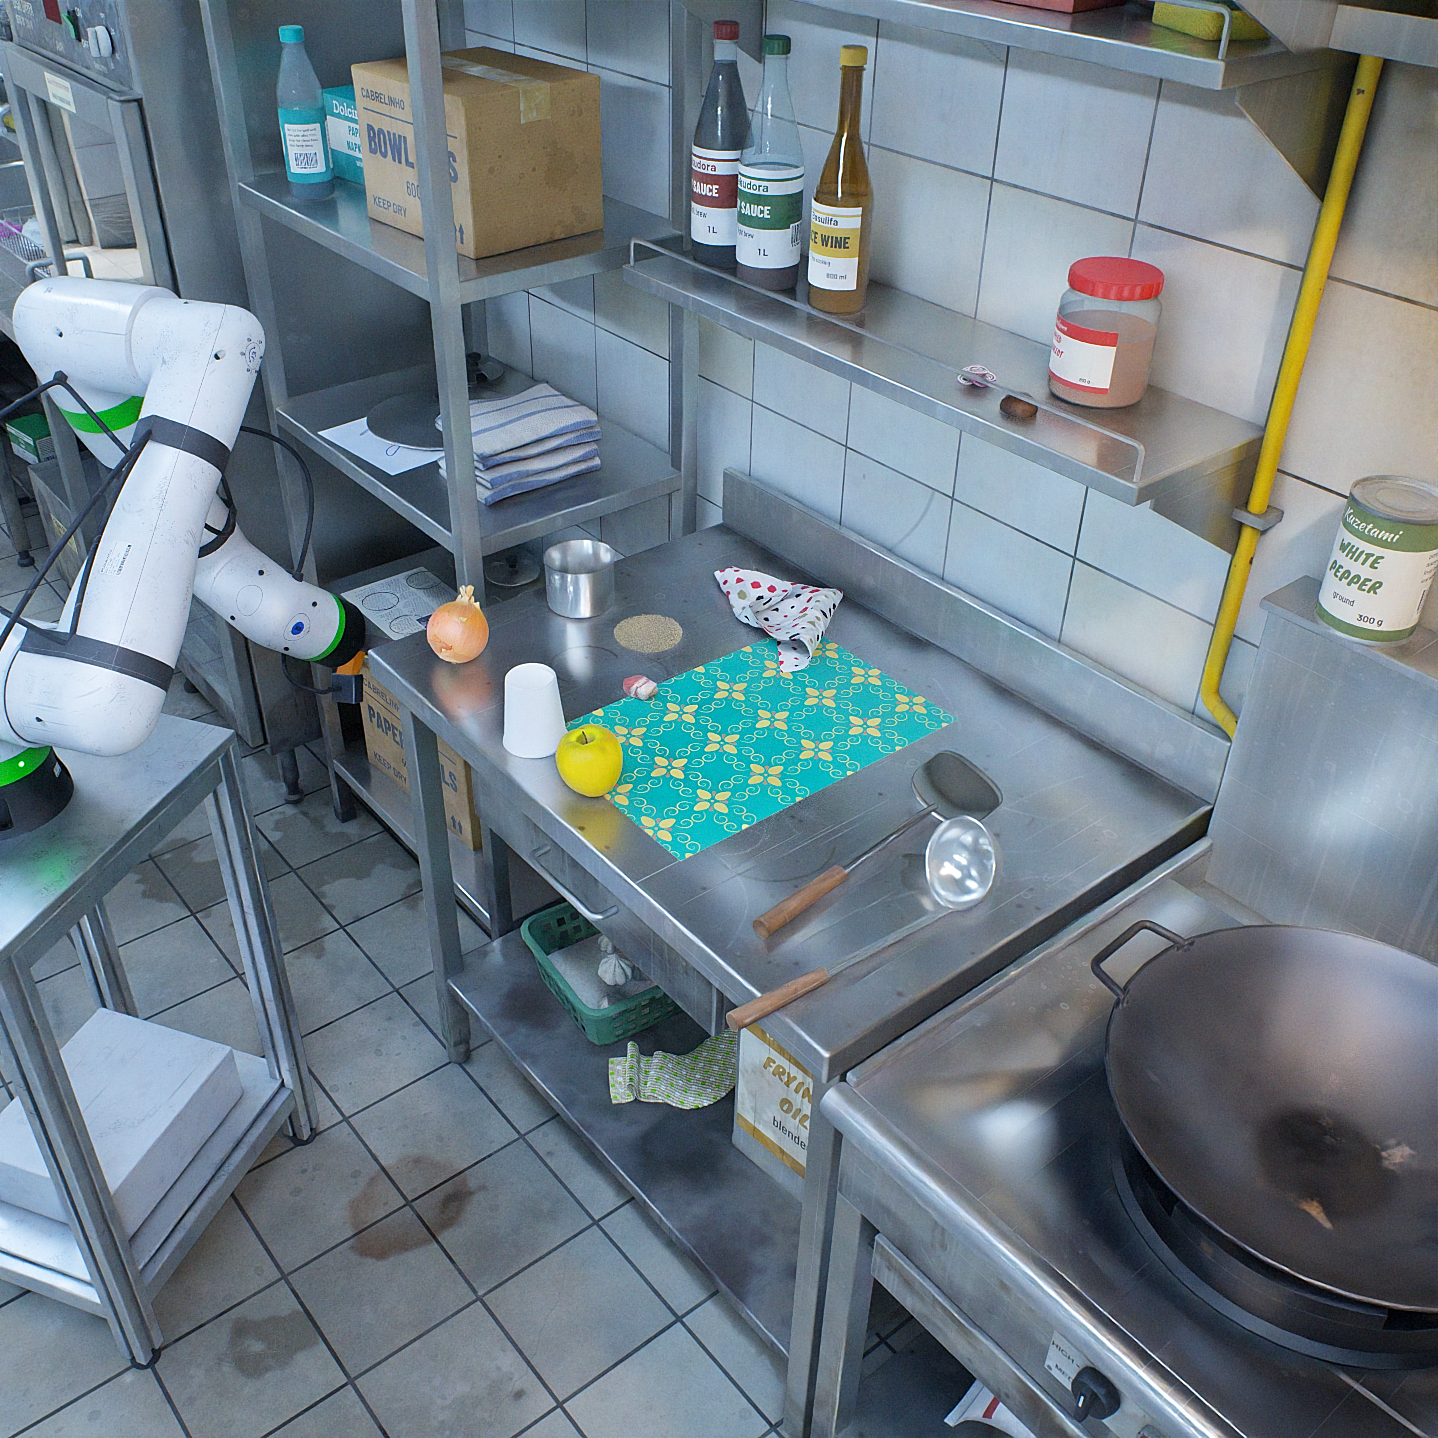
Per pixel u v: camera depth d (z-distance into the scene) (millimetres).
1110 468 1373
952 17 1315
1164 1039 1292
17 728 1503
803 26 1764
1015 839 1604
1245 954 1348
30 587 1416
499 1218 2117
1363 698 1406
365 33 2256
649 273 1827
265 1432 1845
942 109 1643
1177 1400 1085
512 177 1840
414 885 2714
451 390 1850
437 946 2202
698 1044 2139
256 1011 2052
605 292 2299
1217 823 1607
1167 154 1442
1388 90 1253
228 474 2455
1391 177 1277
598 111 1887
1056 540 1740
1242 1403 1087
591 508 2098
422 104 1649
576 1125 2017
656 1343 1958
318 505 2595
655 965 1625
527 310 2504
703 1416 1874
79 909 1584
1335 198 1291
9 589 3592
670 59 1978
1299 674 1454
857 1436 1663
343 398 2392
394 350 2549
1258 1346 1126
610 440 2271
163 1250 1905
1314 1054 1320
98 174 2634
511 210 1862
